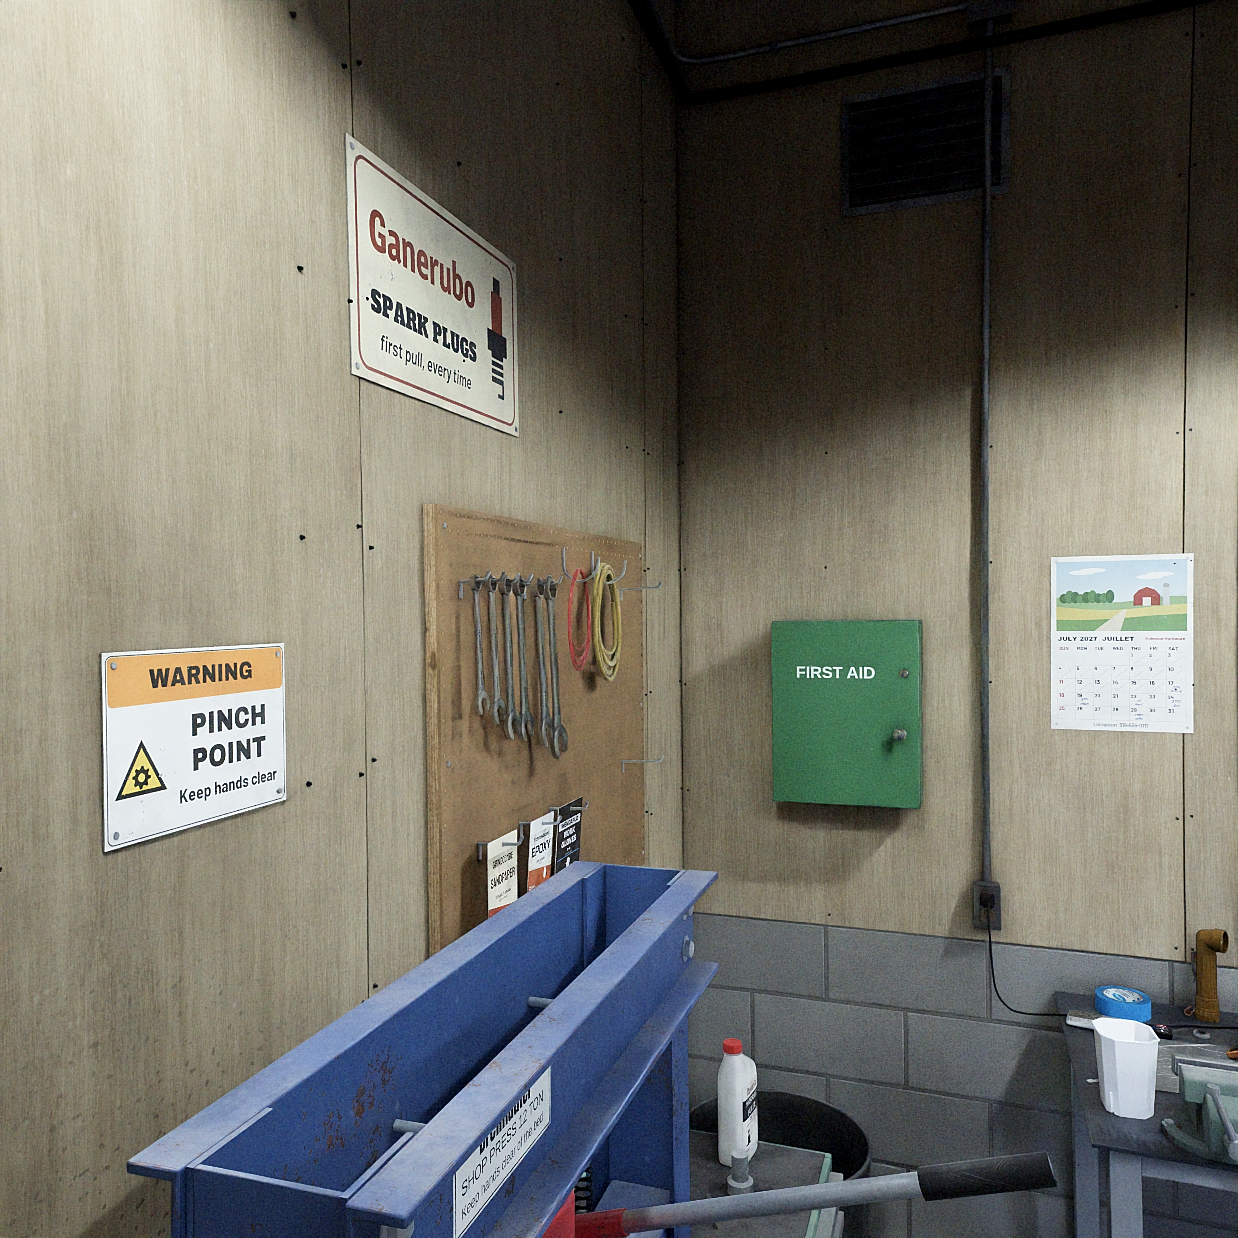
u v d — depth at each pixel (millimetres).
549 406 1878
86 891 891
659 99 2562
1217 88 2304
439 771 1434
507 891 1543
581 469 2035
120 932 927
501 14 1695
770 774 2671
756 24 2637
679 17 2704
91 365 898
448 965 910
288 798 1151
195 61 1024
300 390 1174
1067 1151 2457
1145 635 2369
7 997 822
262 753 1104
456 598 1477
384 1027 791
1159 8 2303
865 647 2434
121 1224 933
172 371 987
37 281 849
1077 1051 2119
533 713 1740
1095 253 2388
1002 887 2488
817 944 2641
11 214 828
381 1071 787
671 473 2661
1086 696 2413
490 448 1643
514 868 1567
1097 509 2398
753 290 2655
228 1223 583
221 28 1061
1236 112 2292
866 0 2546
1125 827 2395
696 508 2720
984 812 2470
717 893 2727
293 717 1159
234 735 1062
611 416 2210
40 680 847
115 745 916
